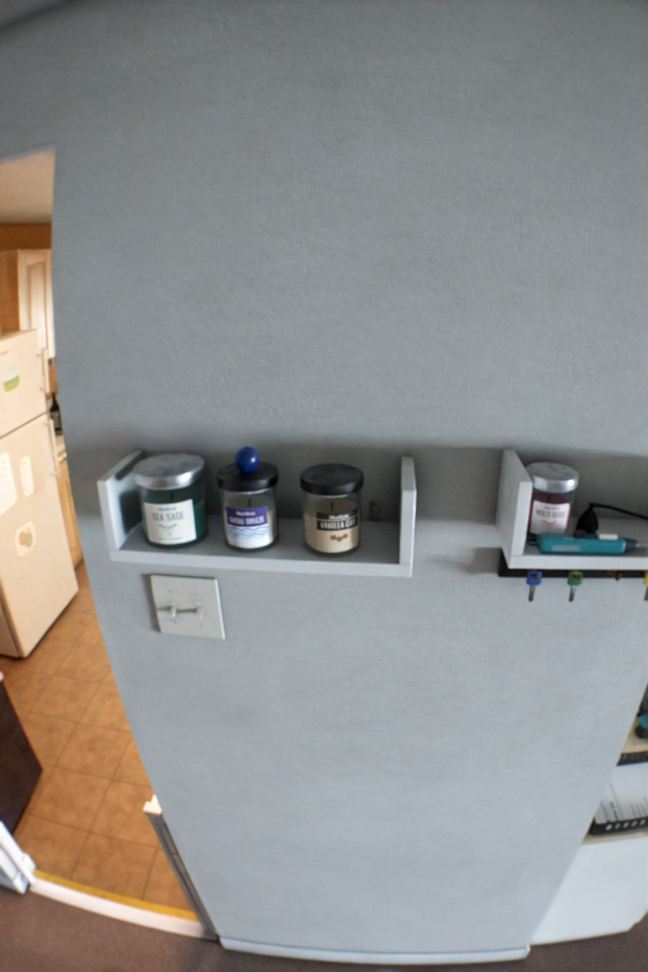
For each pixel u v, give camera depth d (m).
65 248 0.681
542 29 0.565
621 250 0.692
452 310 0.731
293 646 0.938
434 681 0.966
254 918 1.359
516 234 0.689
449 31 0.572
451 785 1.079
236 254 0.699
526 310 0.730
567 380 0.766
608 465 0.814
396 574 0.740
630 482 0.824
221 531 0.796
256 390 0.773
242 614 0.914
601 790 1.102
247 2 0.545
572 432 0.795
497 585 0.891
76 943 1.330
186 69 0.585
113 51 0.560
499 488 0.822
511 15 0.558
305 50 0.583
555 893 1.291
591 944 1.500
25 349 2.579
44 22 0.518
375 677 0.963
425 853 1.184
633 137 0.626
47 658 2.758
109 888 1.591
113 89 0.588
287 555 0.744
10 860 1.445
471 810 1.115
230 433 0.796
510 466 0.748
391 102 0.618
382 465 0.816
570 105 0.612
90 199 0.655
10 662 2.668
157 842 1.839
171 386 0.768
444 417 0.788
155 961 1.353
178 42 0.565
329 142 0.641
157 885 1.655
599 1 0.537
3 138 0.597
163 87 0.594
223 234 0.687
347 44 0.581
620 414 0.784
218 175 0.654
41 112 0.588
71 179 0.639
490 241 0.694
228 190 0.663
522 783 1.081
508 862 1.209
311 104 0.618
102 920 1.453
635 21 0.546
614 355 0.751
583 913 1.437
